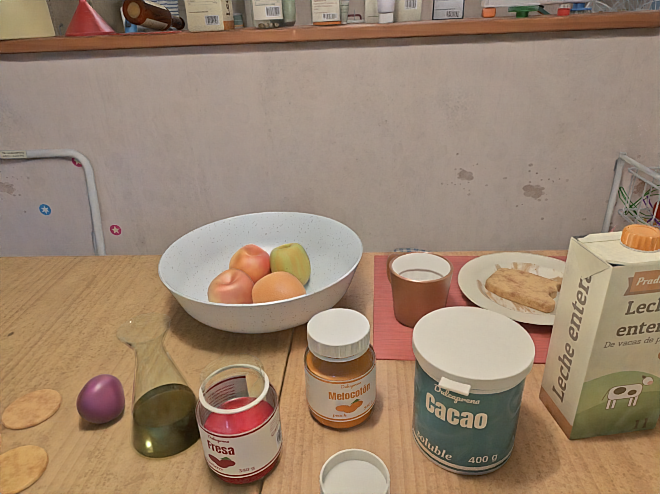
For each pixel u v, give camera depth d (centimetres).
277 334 63.2
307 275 71.2
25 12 112.2
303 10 342.0
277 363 58.0
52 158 126.7
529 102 114.0
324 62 112.5
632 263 37.8
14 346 63.2
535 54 109.3
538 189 123.4
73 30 113.3
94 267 82.4
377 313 66.2
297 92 115.8
